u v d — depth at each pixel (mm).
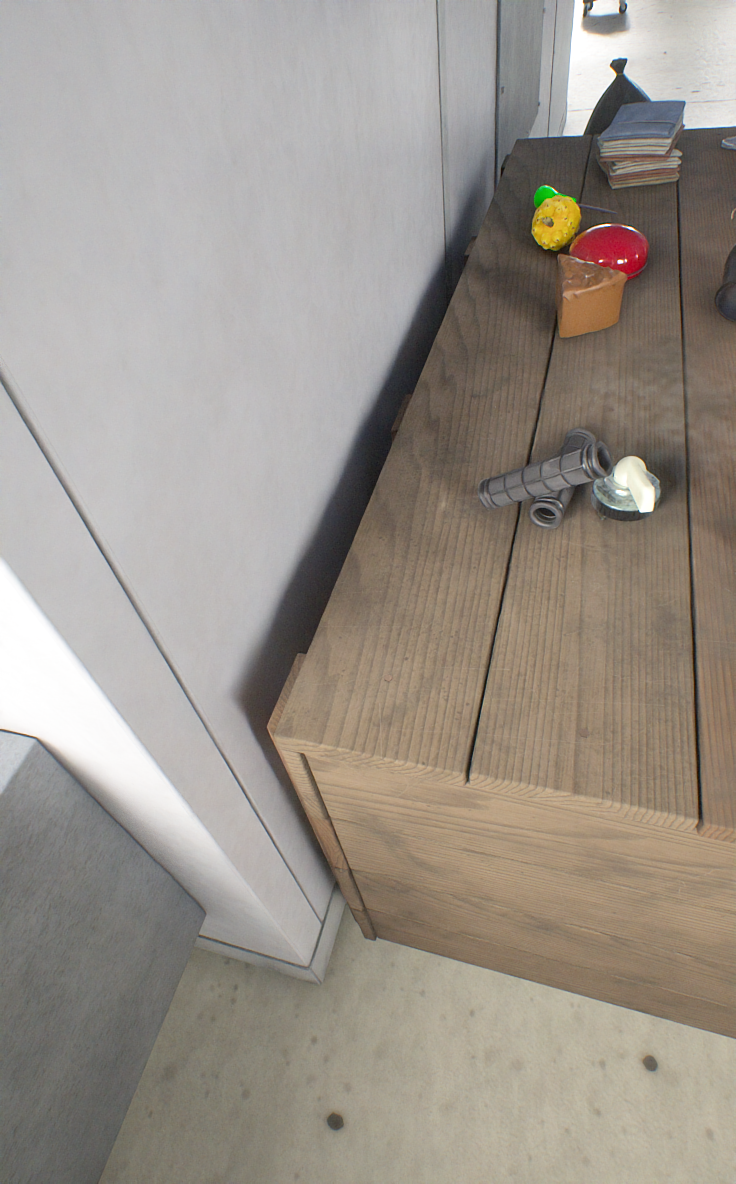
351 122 690
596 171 1238
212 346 488
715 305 838
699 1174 808
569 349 848
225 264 491
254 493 584
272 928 801
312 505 720
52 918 552
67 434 360
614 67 2484
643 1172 815
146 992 712
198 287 462
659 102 1179
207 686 546
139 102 382
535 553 623
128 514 419
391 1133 870
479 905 720
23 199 314
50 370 343
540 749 493
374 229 802
